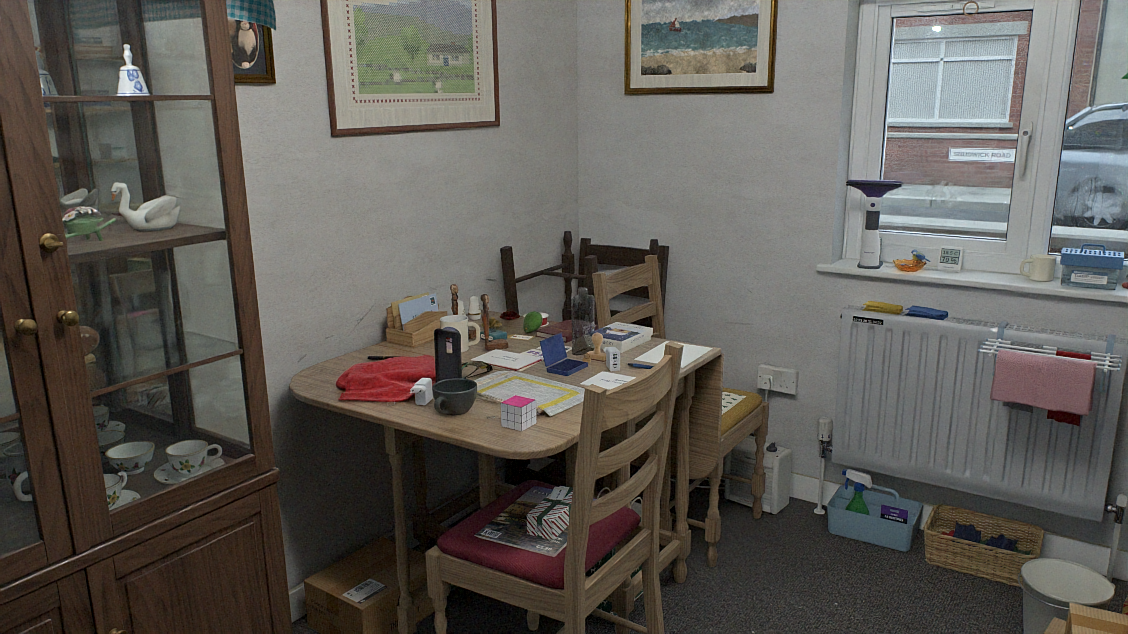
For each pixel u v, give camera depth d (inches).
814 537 114.34
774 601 100.13
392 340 101.27
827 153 112.66
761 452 117.03
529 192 124.94
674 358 77.10
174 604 69.09
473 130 112.92
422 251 107.85
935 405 108.06
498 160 118.05
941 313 106.33
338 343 98.28
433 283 110.32
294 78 88.62
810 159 114.08
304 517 97.43
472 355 96.38
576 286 138.82
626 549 79.11
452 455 118.07
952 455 108.22
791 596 101.08
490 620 97.22
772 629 94.94
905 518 111.11
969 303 106.90
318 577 95.48
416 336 99.81
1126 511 102.13
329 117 93.02
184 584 69.61
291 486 95.28
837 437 115.80
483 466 96.27
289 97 88.42
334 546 101.88
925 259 112.66
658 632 84.88
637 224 130.93
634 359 94.02
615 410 68.54
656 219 128.92
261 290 88.64
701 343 129.20
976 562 103.94
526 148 122.97
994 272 109.10
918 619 96.38
